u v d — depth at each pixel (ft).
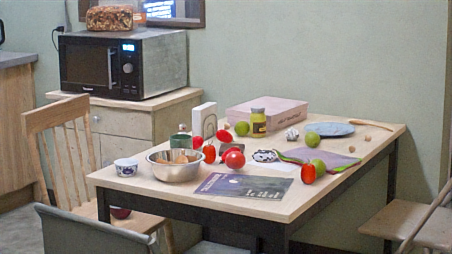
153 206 7.761
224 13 11.252
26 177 13.690
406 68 9.974
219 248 12.021
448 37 9.670
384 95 10.227
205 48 11.565
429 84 9.853
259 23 10.985
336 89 10.585
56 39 13.137
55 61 13.263
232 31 11.251
